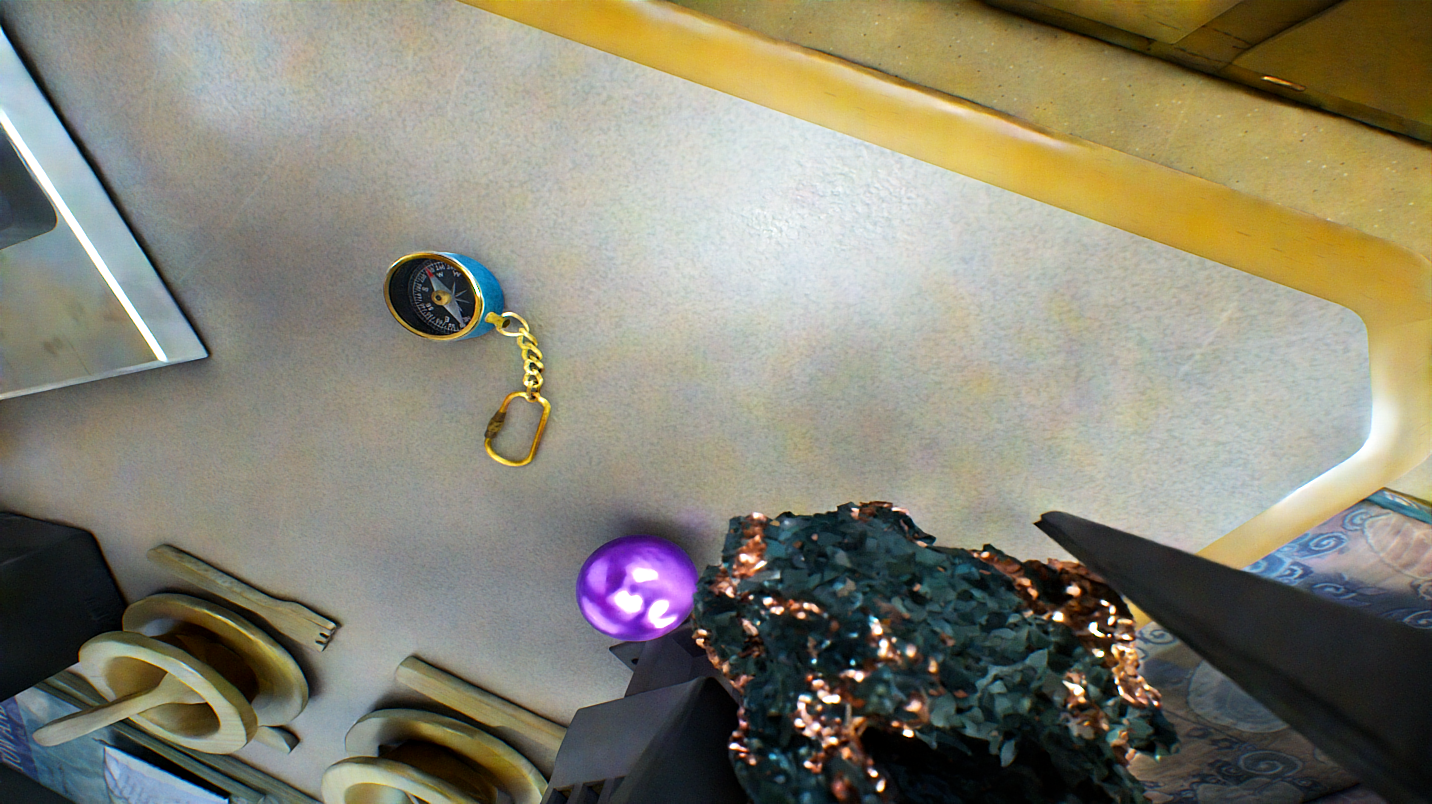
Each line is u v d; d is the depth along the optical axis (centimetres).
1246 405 11.9
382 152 14.5
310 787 33.1
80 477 25.0
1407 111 51.2
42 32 15.6
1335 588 37.0
